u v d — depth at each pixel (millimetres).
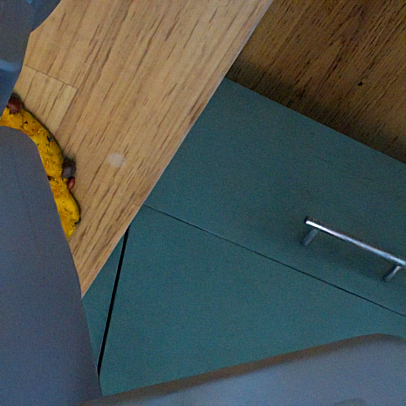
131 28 306
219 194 1083
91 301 869
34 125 334
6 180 103
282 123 1265
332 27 1319
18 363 88
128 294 899
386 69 1362
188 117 331
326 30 1323
